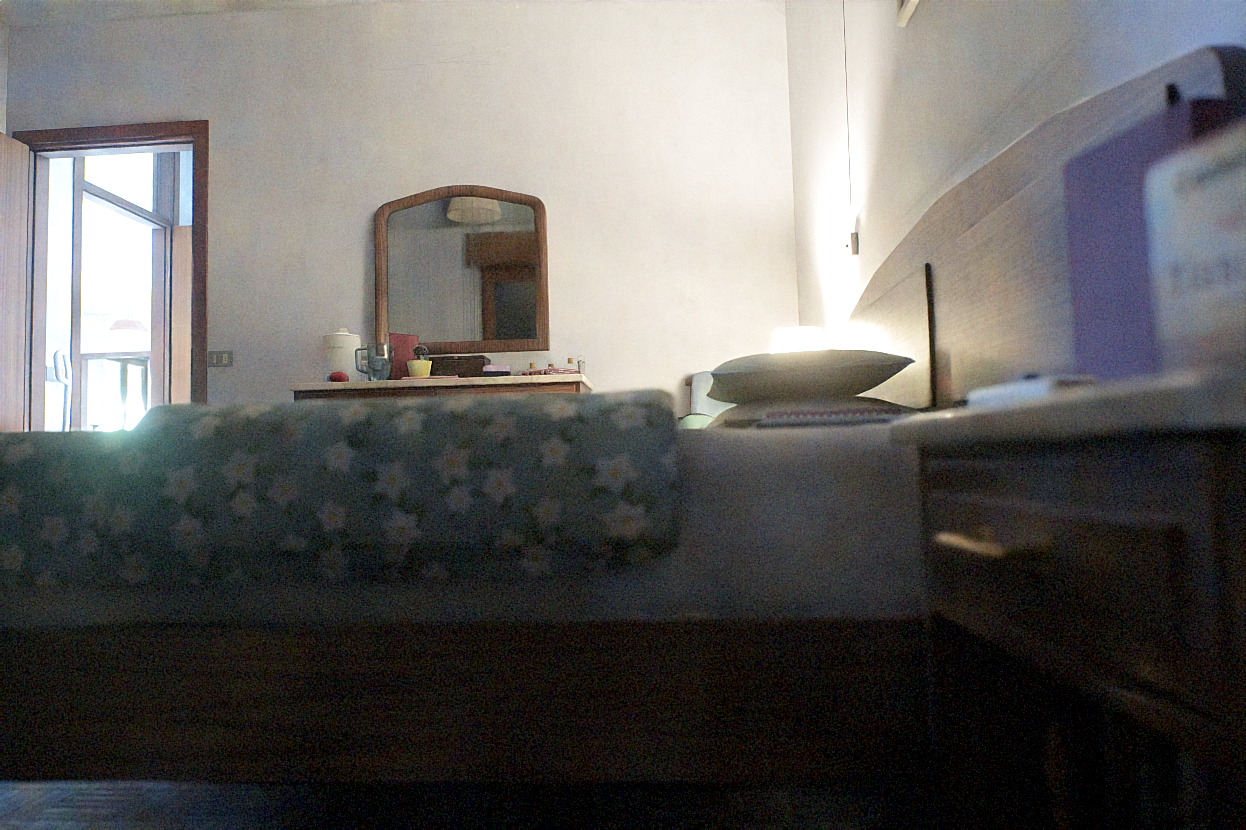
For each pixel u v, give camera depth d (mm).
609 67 3884
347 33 3970
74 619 908
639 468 819
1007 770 748
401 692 844
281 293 3911
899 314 1928
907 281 1857
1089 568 460
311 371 3880
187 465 852
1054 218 1156
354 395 3355
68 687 865
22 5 3898
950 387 1624
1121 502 433
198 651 859
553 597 879
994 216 1364
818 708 819
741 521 872
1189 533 376
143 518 842
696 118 3846
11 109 4048
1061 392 633
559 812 1264
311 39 3978
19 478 894
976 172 1455
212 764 851
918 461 781
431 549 857
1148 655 412
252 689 853
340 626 853
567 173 3865
